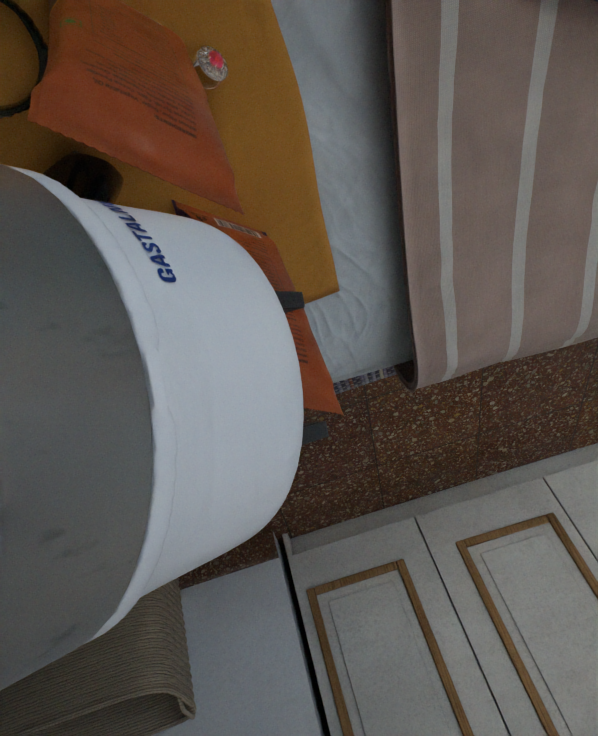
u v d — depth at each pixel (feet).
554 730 4.555
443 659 4.993
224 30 1.199
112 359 0.235
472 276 1.727
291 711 4.917
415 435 5.405
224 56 1.230
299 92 1.313
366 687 4.968
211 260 0.376
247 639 5.351
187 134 0.759
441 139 1.420
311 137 1.413
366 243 1.650
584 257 1.768
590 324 1.939
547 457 6.244
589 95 1.435
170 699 4.982
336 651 5.204
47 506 0.211
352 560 5.703
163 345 0.311
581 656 4.841
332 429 5.050
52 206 0.258
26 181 0.267
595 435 6.147
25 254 0.226
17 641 0.225
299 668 5.114
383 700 4.886
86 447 0.222
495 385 5.153
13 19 1.114
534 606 5.137
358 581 5.543
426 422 5.302
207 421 0.330
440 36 1.248
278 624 5.383
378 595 5.429
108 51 0.773
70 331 0.224
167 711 4.939
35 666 0.258
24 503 0.204
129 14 0.962
